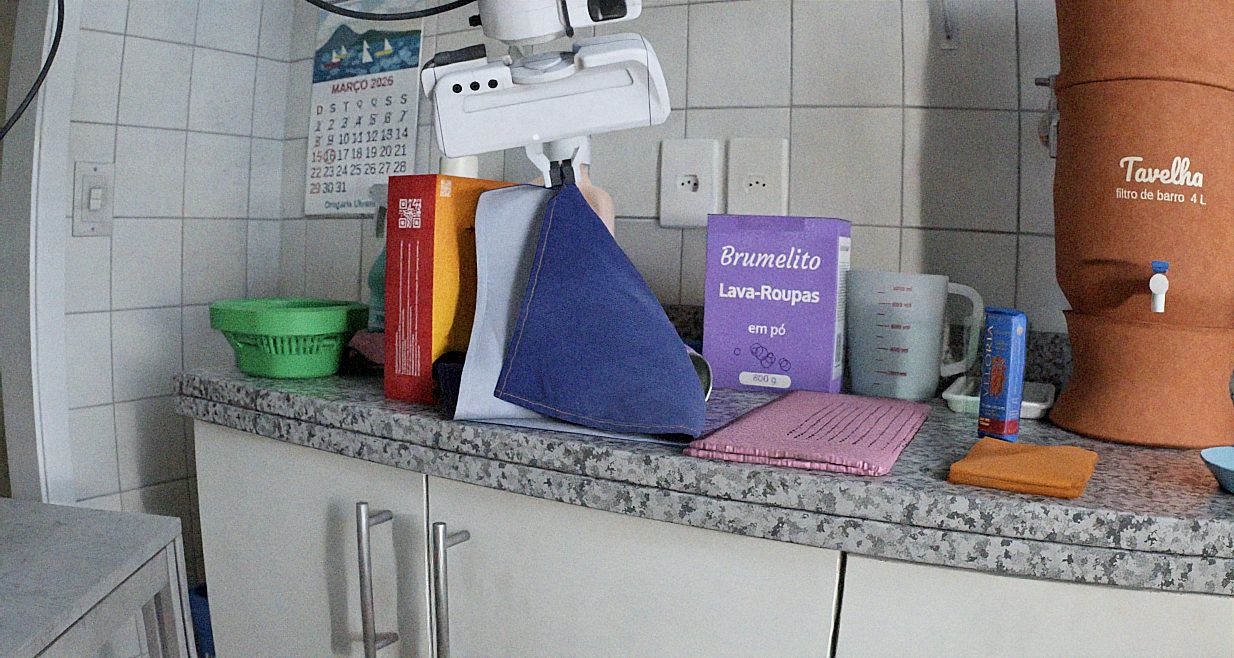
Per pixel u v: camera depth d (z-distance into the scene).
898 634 0.610
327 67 1.539
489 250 0.814
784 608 0.651
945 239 1.070
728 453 0.654
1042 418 0.847
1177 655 0.508
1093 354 0.763
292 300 1.070
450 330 0.847
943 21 1.039
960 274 1.065
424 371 0.831
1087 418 0.755
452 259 0.841
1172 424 0.696
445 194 0.823
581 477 0.697
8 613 0.519
